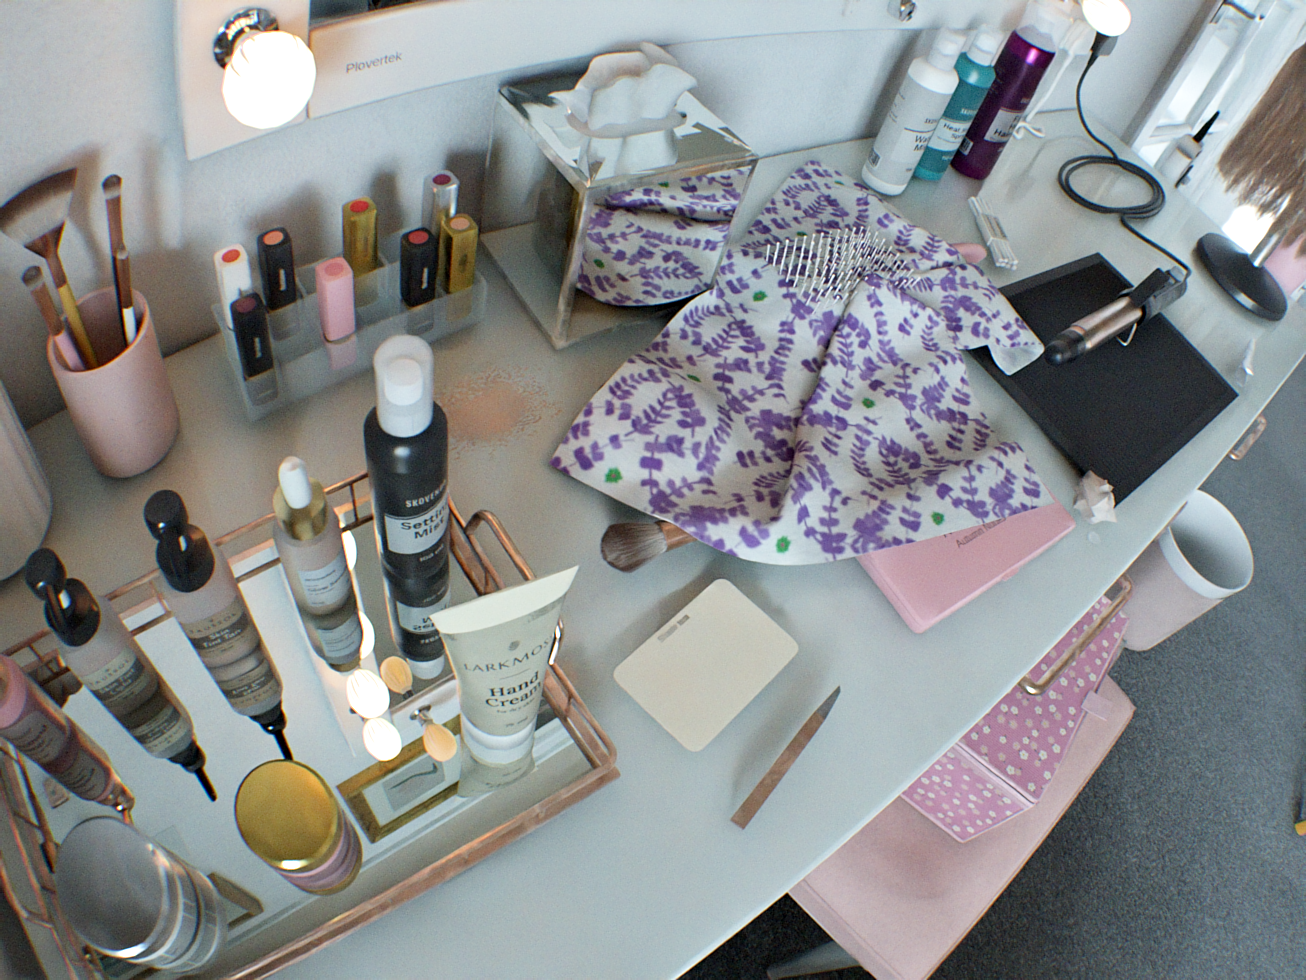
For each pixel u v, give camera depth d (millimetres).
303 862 286
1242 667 1642
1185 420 717
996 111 781
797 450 541
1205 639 1652
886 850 733
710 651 456
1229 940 1255
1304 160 747
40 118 267
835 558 503
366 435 336
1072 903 1230
